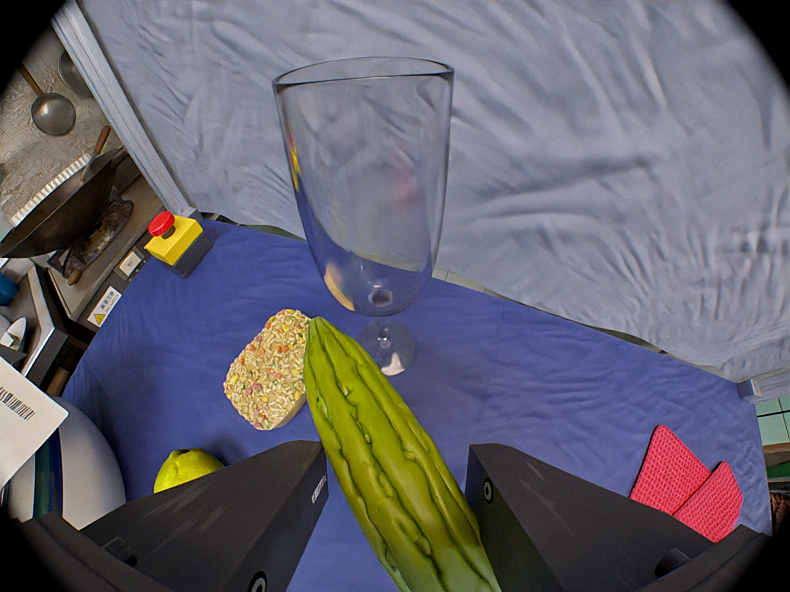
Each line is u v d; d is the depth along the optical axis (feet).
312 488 0.207
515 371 0.728
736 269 0.349
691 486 0.416
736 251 0.320
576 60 0.263
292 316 0.711
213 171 0.824
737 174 0.210
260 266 0.947
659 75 0.196
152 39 0.337
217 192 0.953
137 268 1.210
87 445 0.345
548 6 0.212
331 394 0.264
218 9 0.296
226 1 0.279
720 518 0.303
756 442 0.415
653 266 0.492
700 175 0.266
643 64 0.200
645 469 0.495
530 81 0.342
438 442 0.623
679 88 0.189
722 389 0.592
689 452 0.485
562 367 0.727
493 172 0.551
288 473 0.188
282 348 0.637
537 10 0.226
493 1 0.242
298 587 0.380
